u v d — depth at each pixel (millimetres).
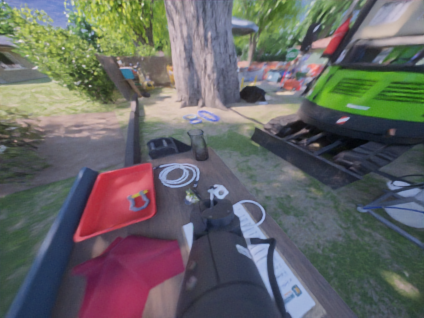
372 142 1357
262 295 69
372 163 1156
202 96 3485
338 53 1226
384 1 1073
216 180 508
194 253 106
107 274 280
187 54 2753
